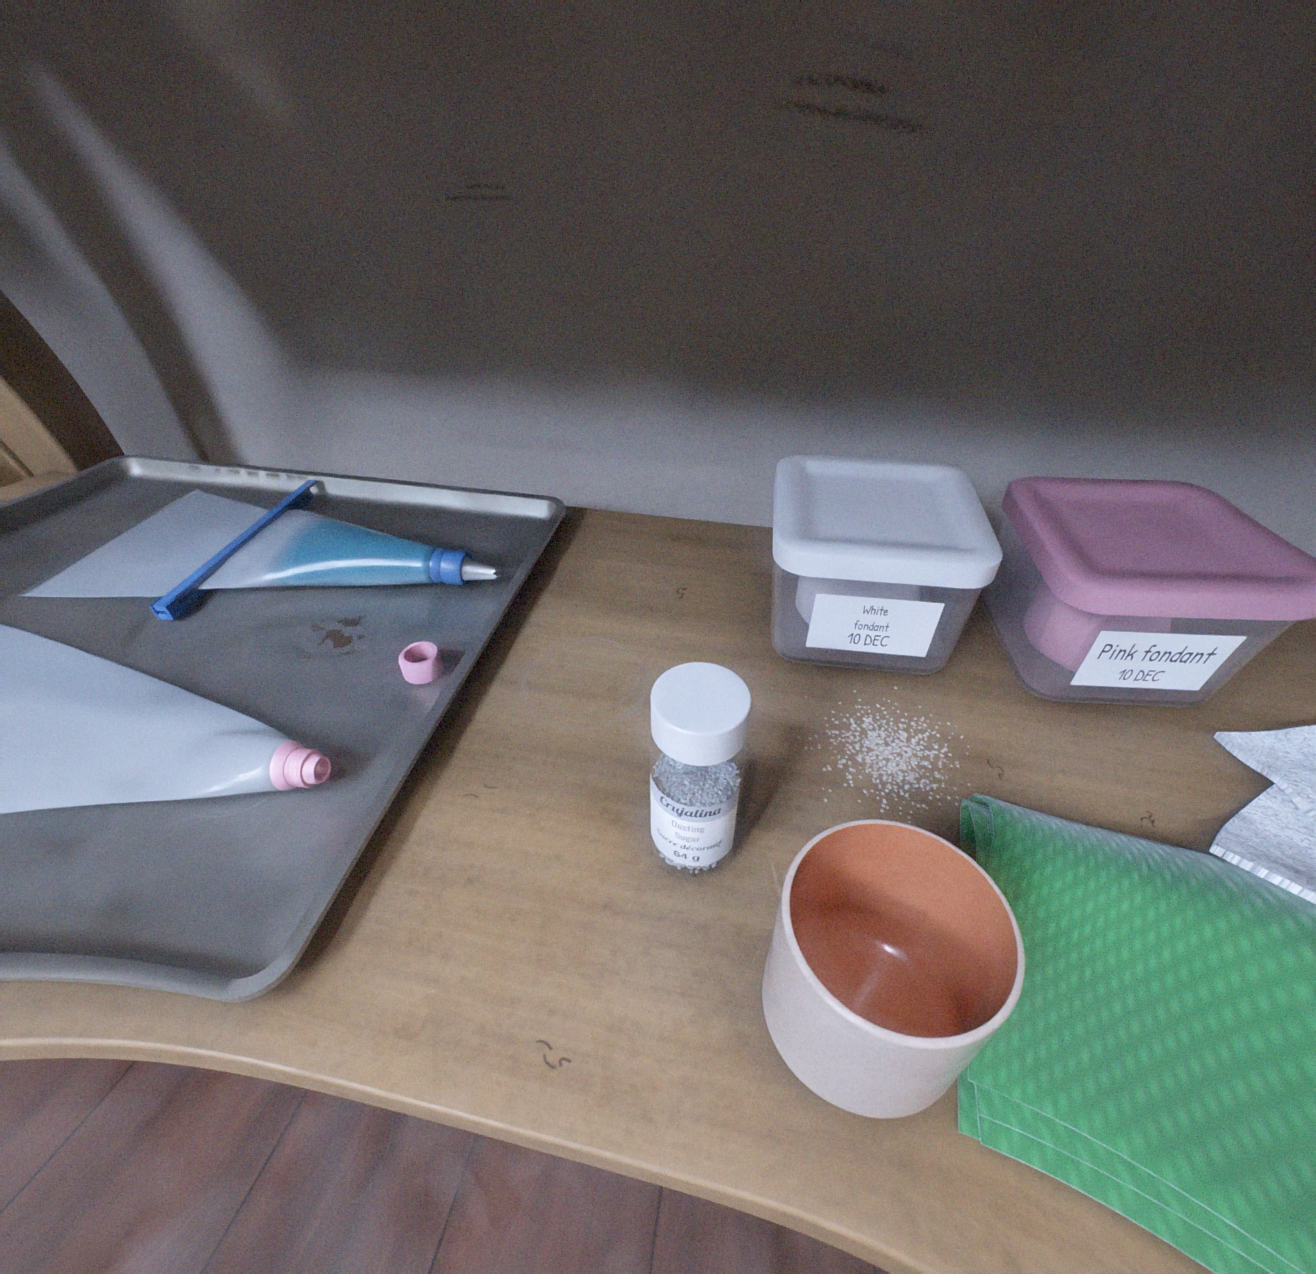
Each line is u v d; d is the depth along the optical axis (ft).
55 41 1.901
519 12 1.582
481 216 1.860
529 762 1.261
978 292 1.720
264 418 2.447
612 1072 0.878
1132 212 1.576
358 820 1.165
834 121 1.568
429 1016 0.931
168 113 1.903
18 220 2.204
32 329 2.022
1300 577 1.164
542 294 1.961
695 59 1.555
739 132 1.617
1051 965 0.949
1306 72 1.473
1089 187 1.560
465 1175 1.433
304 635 1.535
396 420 2.335
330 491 2.005
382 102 1.746
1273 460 1.840
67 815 1.181
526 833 1.148
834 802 1.189
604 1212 1.386
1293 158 1.526
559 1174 1.430
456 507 1.937
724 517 2.297
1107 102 1.490
